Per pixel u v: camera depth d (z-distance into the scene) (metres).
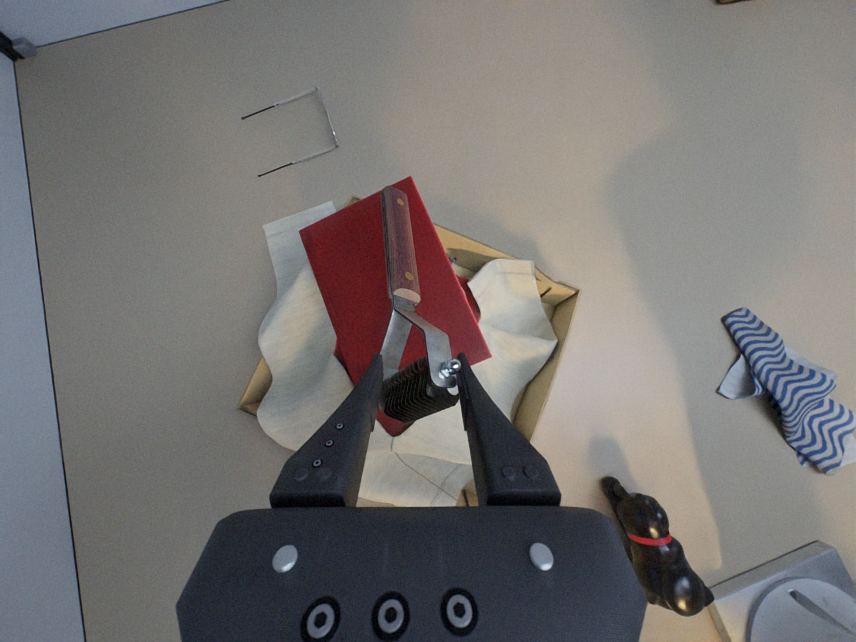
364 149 0.496
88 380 0.423
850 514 0.404
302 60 0.527
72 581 0.374
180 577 0.381
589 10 0.556
